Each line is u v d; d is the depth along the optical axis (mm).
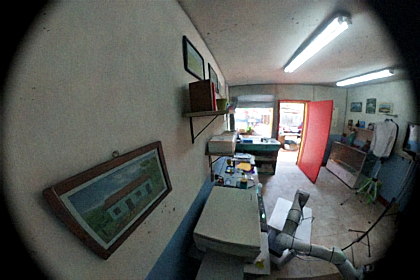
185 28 478
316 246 260
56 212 69
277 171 2531
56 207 72
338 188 1337
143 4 192
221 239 423
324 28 348
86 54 117
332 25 273
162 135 398
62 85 92
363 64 472
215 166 1276
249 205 624
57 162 94
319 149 1670
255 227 459
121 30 170
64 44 69
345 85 1314
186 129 587
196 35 637
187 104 585
